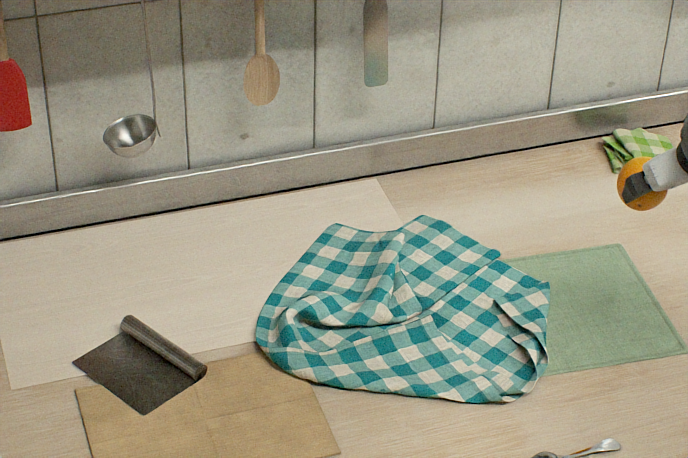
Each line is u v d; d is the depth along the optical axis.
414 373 1.957
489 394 1.913
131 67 2.104
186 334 2.017
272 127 2.244
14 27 2.008
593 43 2.347
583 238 2.211
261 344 1.986
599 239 2.209
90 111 2.125
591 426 1.893
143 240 2.182
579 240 2.206
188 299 2.076
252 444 1.849
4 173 2.141
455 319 2.052
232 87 2.178
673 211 2.270
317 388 1.939
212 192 2.251
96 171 2.190
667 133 2.445
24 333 2.011
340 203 2.266
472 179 2.327
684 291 2.115
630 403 1.928
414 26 2.218
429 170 2.344
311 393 1.925
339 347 1.987
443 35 2.244
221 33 2.118
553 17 2.291
